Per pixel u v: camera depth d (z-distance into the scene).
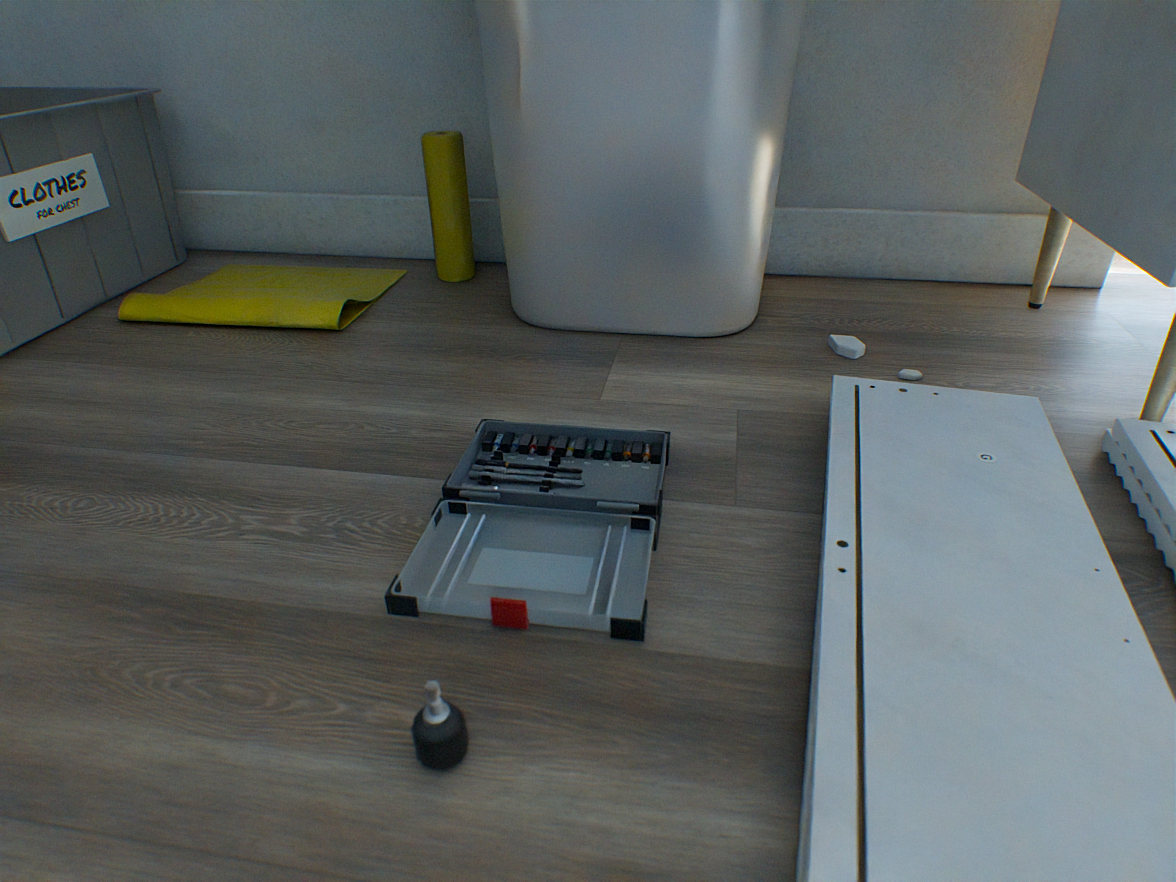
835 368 0.835
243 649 0.488
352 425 0.739
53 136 0.929
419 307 1.014
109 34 1.120
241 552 0.573
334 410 0.766
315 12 1.054
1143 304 0.988
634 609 0.512
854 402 0.690
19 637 0.499
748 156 0.799
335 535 0.589
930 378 0.810
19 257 0.899
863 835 0.344
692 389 0.796
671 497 0.627
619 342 0.904
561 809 0.389
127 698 0.455
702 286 0.870
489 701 0.449
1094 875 0.321
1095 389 0.783
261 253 1.237
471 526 0.594
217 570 0.555
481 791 0.399
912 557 0.502
